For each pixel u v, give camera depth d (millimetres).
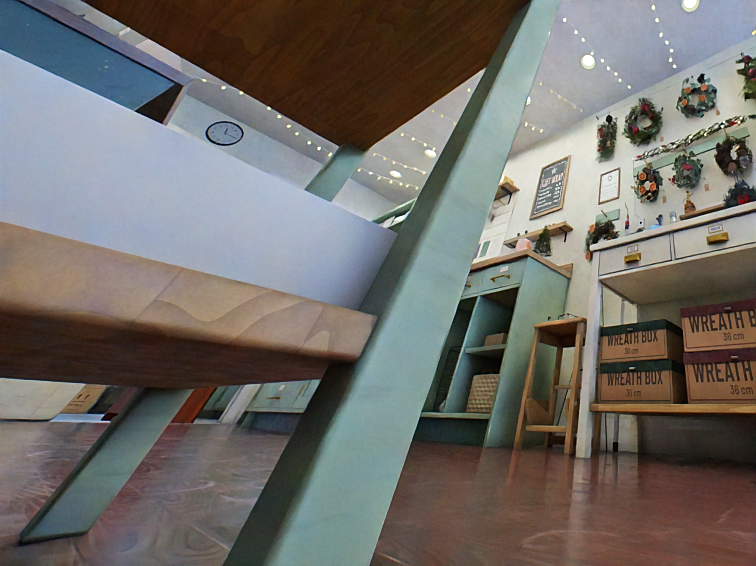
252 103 3330
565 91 3097
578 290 2117
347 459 121
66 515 283
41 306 83
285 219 155
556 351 1896
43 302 83
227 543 282
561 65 2873
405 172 4194
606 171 2665
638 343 1236
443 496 481
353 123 532
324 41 417
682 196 2085
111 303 91
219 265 133
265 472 622
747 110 2195
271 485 119
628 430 1477
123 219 116
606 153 2704
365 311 157
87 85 916
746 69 2237
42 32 879
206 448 978
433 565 254
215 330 106
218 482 521
